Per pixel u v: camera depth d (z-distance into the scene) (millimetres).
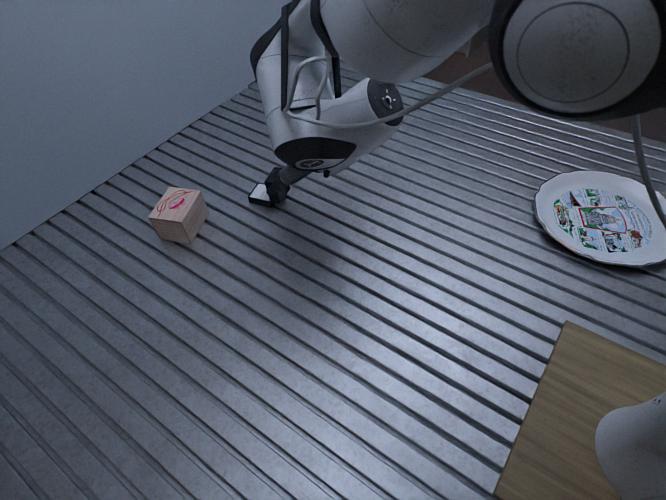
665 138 2167
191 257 840
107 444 622
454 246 821
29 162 851
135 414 648
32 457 618
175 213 827
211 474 600
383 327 718
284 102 515
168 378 681
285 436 615
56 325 757
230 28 1111
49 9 772
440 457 587
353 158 644
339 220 885
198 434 624
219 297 776
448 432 607
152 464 613
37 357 732
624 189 880
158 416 644
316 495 566
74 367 703
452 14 292
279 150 550
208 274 811
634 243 794
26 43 765
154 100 1018
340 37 360
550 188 888
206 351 708
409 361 677
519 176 936
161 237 868
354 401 642
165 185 983
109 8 852
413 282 773
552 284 761
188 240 854
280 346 706
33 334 748
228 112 1163
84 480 594
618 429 545
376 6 310
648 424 492
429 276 780
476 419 616
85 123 908
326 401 644
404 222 868
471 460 582
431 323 725
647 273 766
